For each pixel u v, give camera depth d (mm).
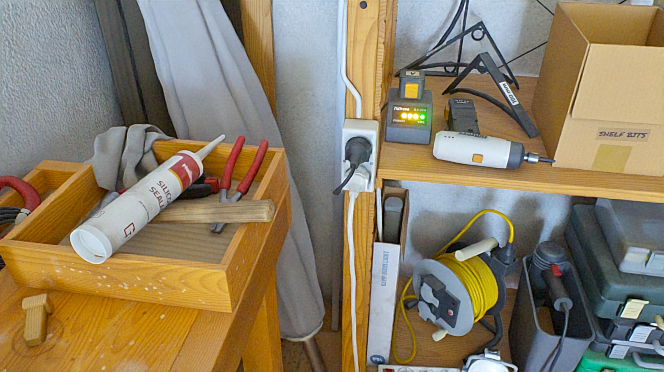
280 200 803
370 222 883
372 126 736
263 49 1233
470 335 1368
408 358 1298
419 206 1471
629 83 709
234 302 611
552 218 1421
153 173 667
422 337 1362
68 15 981
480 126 933
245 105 1071
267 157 803
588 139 775
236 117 1052
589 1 1085
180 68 1001
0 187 798
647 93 711
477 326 1393
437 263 1244
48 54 939
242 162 817
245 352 845
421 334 1370
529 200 1400
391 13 1115
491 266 1187
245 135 1073
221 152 813
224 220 636
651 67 693
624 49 689
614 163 789
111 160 773
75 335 579
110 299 626
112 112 1159
